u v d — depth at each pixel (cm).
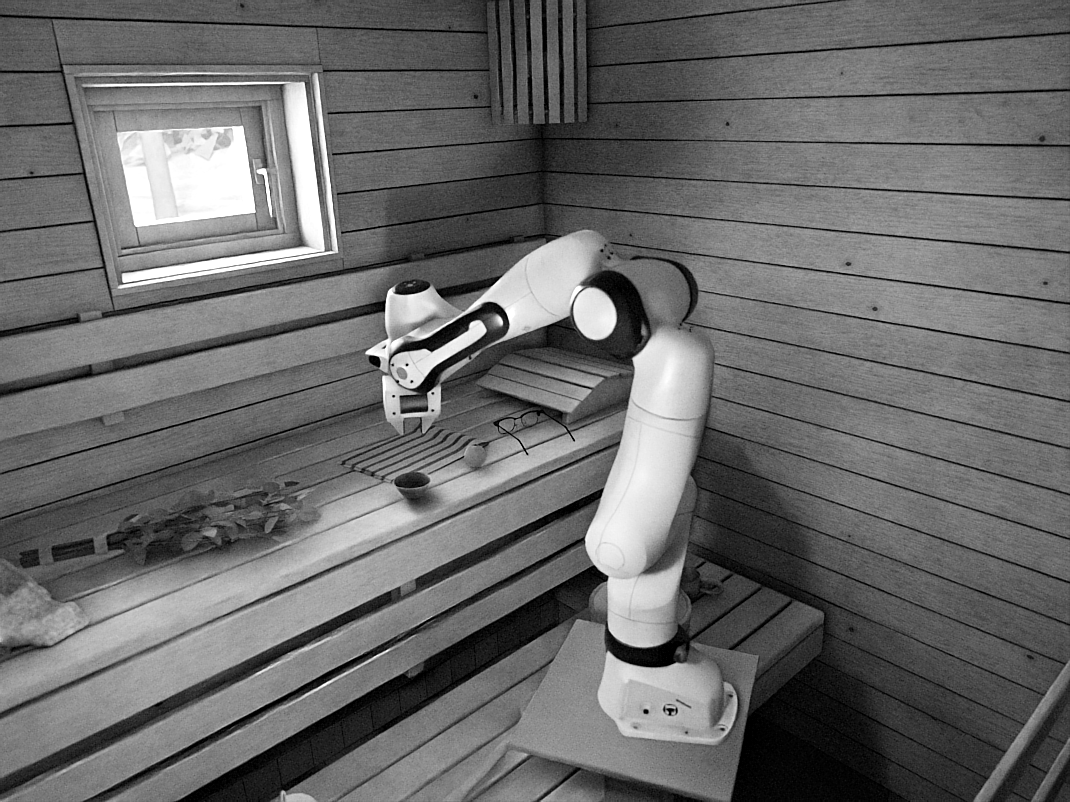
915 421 176.4
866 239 173.9
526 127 231.5
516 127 229.1
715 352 210.6
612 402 214.0
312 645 153.5
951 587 180.2
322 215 197.2
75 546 142.8
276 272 190.2
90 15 153.1
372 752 162.4
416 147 209.4
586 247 113.7
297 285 189.9
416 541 159.5
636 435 113.1
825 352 187.9
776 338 196.3
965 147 155.2
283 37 178.7
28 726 117.0
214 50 169.6
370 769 158.3
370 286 203.4
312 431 203.7
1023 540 166.2
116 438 174.2
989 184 153.9
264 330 191.6
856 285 178.1
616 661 127.9
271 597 140.6
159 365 172.5
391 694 248.5
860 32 163.8
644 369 110.2
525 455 185.8
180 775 140.3
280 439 201.1
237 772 215.3
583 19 209.7
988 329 160.6
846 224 176.3
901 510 184.1
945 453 173.4
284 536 154.2
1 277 153.1
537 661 187.1
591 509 201.8
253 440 197.2
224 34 170.2
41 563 139.7
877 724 203.7
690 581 212.4
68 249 159.7
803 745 224.7
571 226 236.6
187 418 183.8
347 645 158.8
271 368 190.2
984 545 172.4
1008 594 171.3
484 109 220.1
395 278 207.9
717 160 195.5
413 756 161.1
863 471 188.5
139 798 136.0
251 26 173.5
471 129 218.7
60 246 158.6
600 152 221.4
